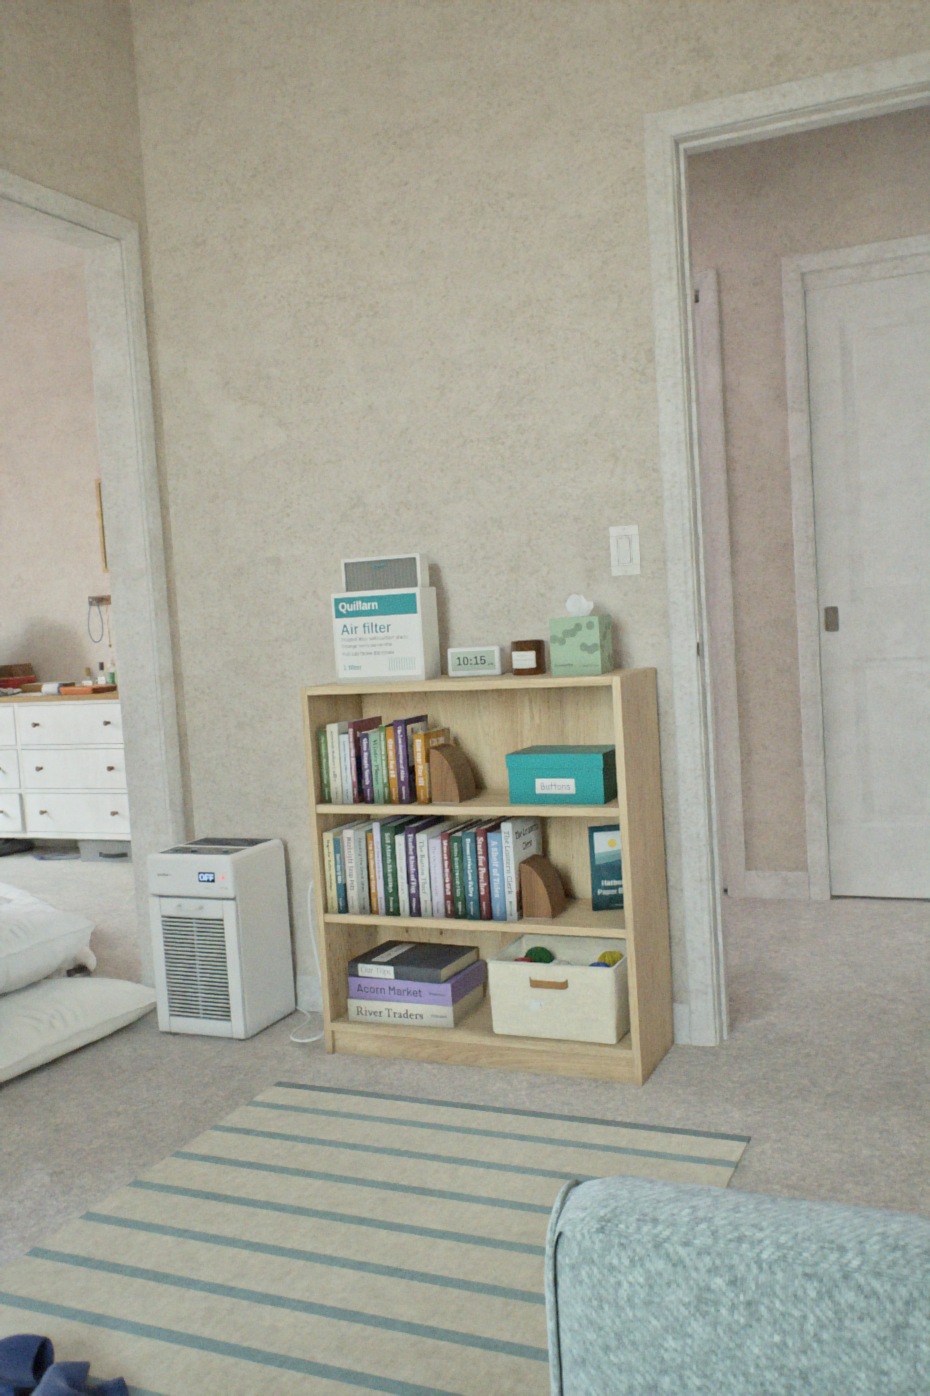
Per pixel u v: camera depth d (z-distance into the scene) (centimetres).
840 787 412.2
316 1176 232.6
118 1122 265.3
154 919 317.0
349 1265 200.1
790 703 415.2
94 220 312.1
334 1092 272.9
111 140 321.0
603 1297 89.7
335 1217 216.3
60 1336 185.0
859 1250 84.1
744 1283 85.6
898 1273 82.2
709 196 411.5
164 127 328.5
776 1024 299.8
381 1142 245.8
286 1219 216.7
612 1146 237.5
